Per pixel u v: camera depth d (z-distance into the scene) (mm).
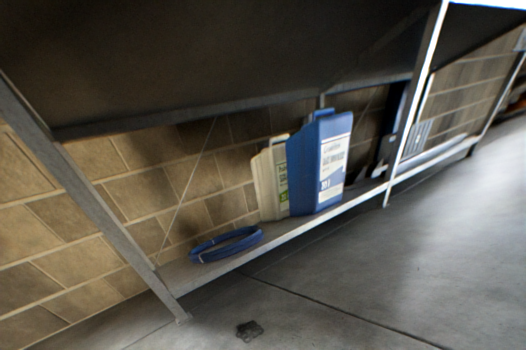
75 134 630
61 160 333
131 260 481
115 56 438
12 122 287
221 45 517
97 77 474
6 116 281
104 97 546
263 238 820
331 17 563
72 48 388
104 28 374
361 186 1182
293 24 537
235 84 718
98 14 348
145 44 436
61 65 413
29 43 353
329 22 580
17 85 421
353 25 634
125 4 348
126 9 356
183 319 681
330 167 790
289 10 487
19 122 290
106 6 341
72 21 344
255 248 720
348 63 881
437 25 661
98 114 605
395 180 1054
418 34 854
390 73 1218
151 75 530
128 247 462
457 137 1348
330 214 869
